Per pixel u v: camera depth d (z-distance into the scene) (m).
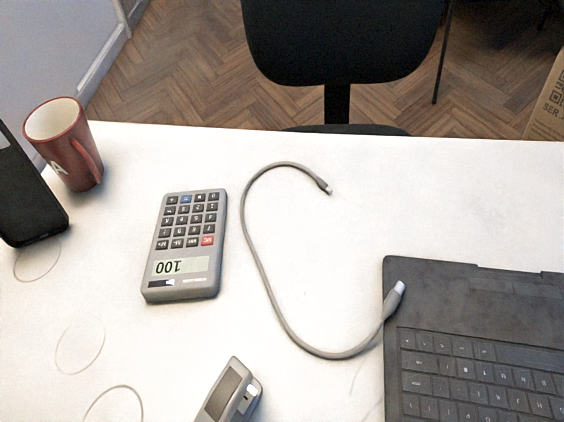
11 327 0.491
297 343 0.440
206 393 0.424
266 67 0.909
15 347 0.476
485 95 1.767
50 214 0.551
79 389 0.440
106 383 0.440
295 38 0.865
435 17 0.804
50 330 0.483
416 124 1.708
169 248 0.512
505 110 1.702
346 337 0.443
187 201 0.556
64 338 0.475
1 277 0.533
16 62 1.589
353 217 0.534
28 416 0.431
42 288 0.517
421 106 1.769
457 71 1.878
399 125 1.716
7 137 0.461
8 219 0.533
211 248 0.505
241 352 0.444
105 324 0.480
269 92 1.932
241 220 0.542
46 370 0.456
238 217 0.552
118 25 2.251
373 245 0.506
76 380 0.446
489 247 0.490
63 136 0.533
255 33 0.854
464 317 0.431
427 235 0.507
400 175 0.567
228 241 0.531
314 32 0.859
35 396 0.441
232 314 0.471
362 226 0.524
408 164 0.577
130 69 2.145
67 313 0.493
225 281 0.497
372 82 0.946
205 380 0.431
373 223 0.525
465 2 2.193
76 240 0.556
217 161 0.618
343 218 0.534
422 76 1.884
